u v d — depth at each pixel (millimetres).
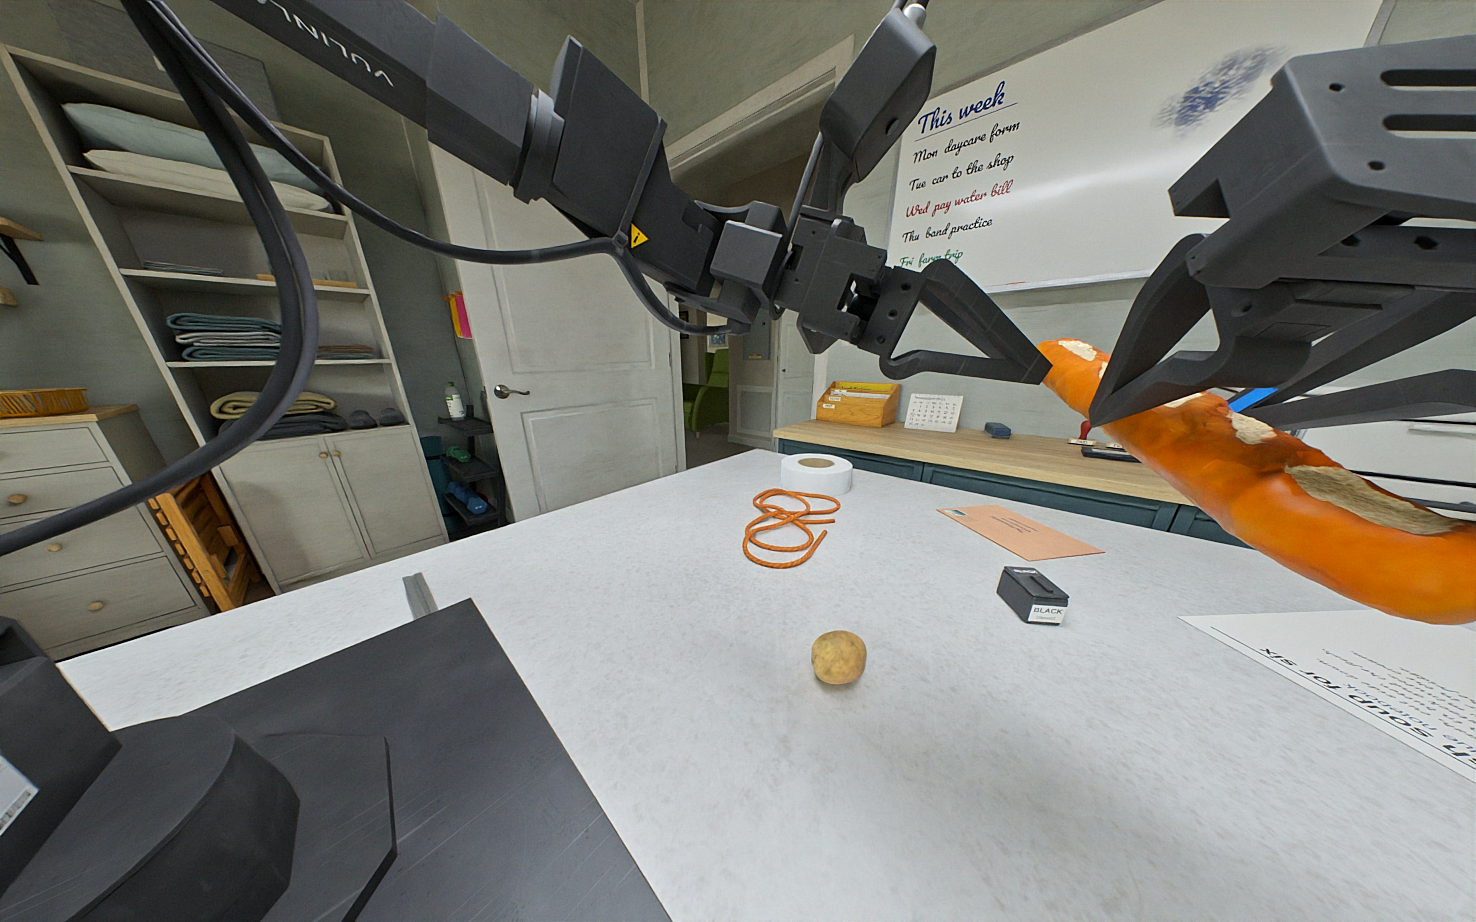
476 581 487
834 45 1277
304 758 240
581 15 1653
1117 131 916
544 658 361
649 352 2185
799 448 1288
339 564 1796
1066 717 296
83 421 1220
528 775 236
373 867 188
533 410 1762
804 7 1320
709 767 263
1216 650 359
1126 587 456
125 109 1294
